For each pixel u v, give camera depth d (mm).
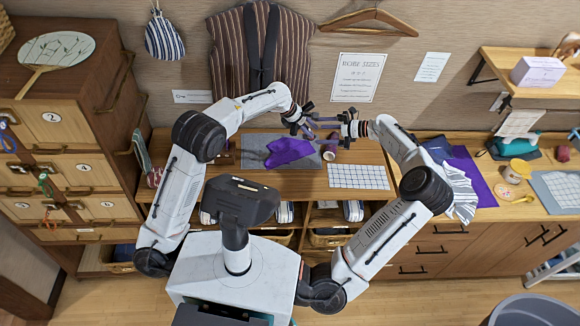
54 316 1889
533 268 2089
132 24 1236
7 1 1147
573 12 1306
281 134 1654
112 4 1176
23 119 1027
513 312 1555
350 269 866
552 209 1544
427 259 1871
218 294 807
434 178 818
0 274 1516
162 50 1224
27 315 1799
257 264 861
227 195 622
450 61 1447
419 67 1461
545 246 1831
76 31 1138
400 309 2054
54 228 1398
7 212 1404
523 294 1454
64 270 2006
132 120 1376
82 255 2038
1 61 1011
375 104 1612
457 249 1789
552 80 1212
